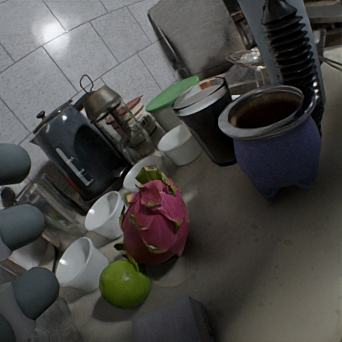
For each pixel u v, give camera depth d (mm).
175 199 175
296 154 141
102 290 164
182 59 826
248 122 206
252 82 383
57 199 334
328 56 346
